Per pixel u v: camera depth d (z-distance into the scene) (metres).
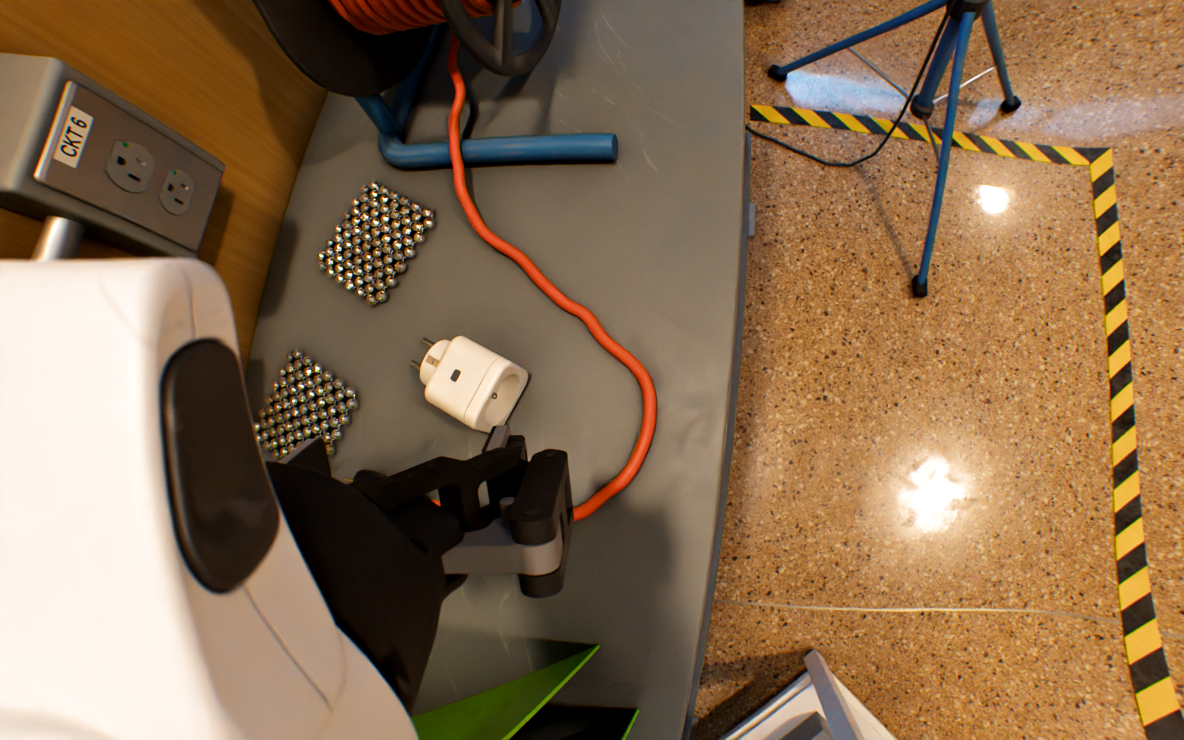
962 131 1.225
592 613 0.406
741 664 1.114
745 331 1.248
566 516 0.190
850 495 1.139
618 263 0.452
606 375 0.437
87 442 0.052
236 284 0.487
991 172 1.191
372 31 0.399
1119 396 1.033
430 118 0.520
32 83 0.279
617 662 0.395
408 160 0.493
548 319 0.455
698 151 0.458
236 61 0.430
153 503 0.052
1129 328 1.055
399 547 0.133
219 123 0.428
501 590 0.422
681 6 0.492
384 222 0.496
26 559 0.050
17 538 0.050
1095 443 1.029
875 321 1.194
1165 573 0.959
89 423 0.052
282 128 0.510
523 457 0.235
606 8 0.509
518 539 0.158
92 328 0.053
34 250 0.293
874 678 1.045
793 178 1.291
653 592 0.401
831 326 1.212
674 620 0.394
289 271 0.521
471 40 0.335
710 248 0.440
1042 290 1.117
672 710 0.380
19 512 0.051
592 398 0.436
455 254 0.483
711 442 0.413
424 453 0.454
